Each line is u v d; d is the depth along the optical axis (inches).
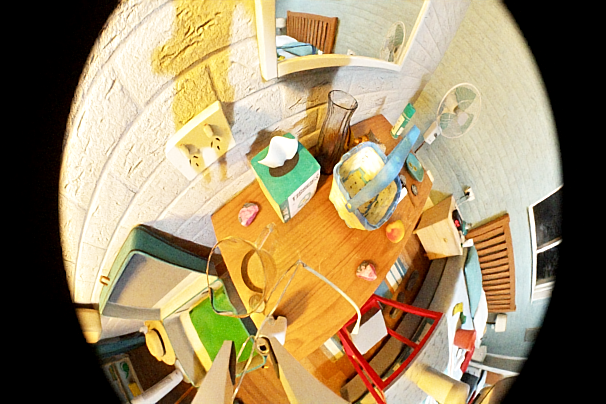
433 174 40.35
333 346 32.41
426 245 42.35
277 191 8.99
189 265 10.03
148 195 4.83
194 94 4.36
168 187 6.32
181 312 13.86
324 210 14.17
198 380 7.70
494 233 15.13
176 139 4.51
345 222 13.08
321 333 9.97
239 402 17.57
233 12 2.54
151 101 2.39
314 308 10.82
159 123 3.47
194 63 3.21
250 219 12.16
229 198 13.63
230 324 15.55
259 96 7.80
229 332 14.87
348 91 13.18
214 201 11.95
